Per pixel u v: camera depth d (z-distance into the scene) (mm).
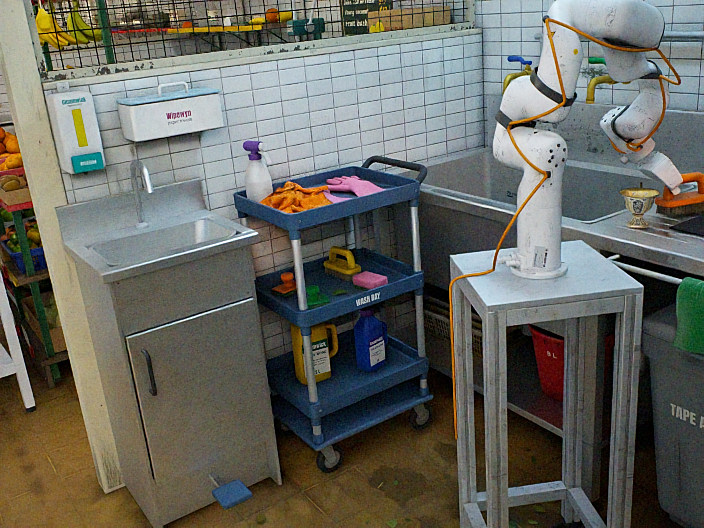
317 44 2465
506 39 2719
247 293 2090
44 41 3586
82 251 1996
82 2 6949
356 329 2466
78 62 4361
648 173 1898
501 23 2720
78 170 1978
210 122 2144
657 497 2155
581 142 2530
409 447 2495
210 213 2261
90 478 2476
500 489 1651
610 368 2438
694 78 2159
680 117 2203
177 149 2237
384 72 2599
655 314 1888
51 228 2092
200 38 4622
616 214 1959
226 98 2287
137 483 2208
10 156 3096
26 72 1960
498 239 2200
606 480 2247
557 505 2158
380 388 2382
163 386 1996
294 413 2486
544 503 2171
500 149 1600
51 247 2104
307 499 2278
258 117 2364
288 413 2489
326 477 2375
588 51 2438
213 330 2043
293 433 2634
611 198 2403
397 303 2894
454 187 2777
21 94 1966
